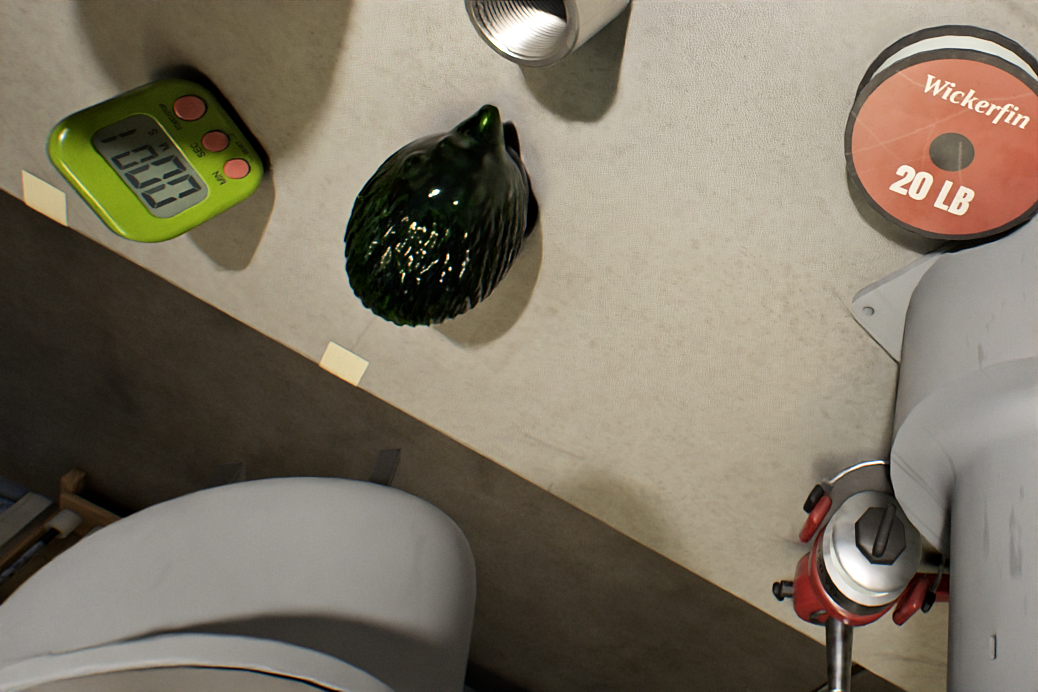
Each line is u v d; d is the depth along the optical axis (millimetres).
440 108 313
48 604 108
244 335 1688
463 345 387
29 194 392
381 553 126
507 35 243
